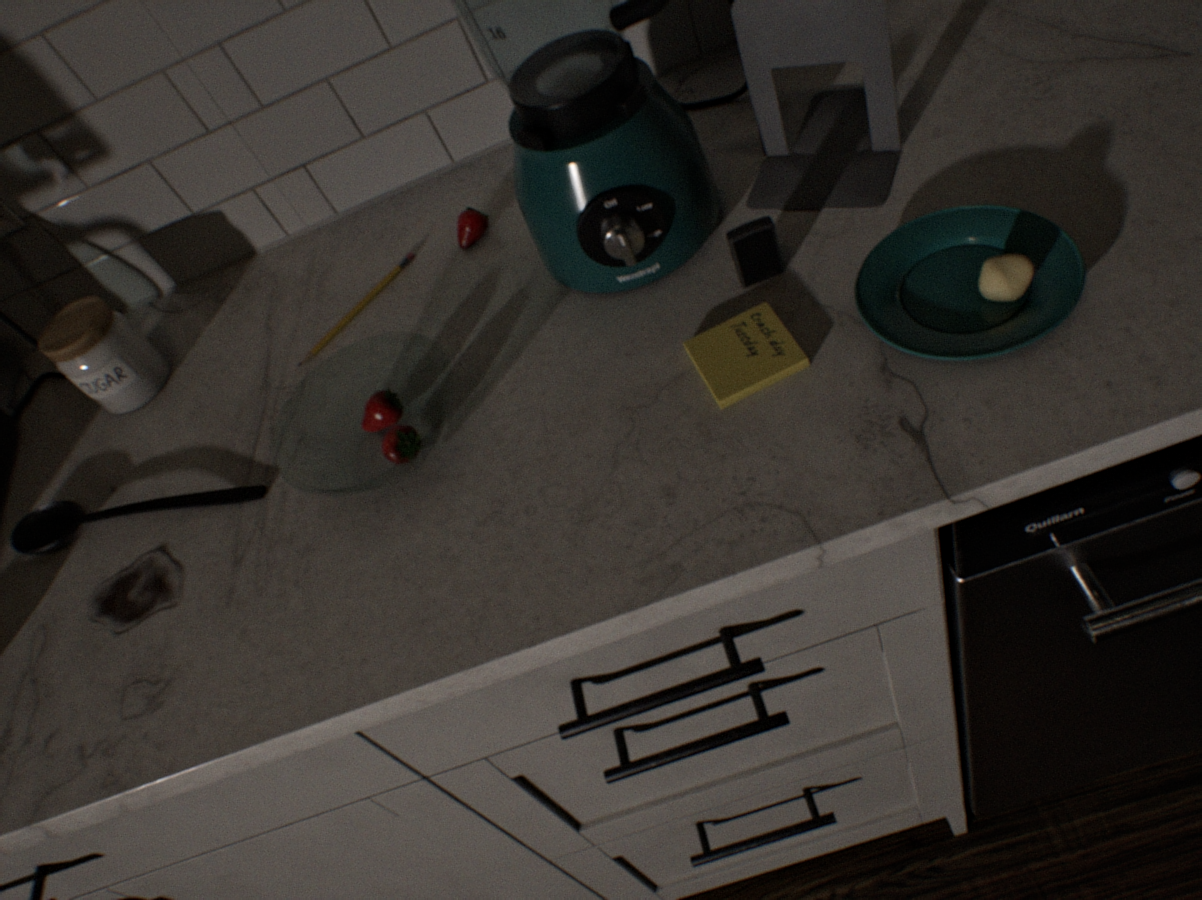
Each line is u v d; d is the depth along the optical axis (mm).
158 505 858
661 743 897
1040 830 1279
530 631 659
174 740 709
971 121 815
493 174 1024
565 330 833
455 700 739
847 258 769
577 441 750
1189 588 701
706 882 1247
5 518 953
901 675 865
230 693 718
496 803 910
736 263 765
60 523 911
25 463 1000
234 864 900
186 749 700
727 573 633
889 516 618
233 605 772
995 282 668
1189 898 1181
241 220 1061
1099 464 613
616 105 723
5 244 1028
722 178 885
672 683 789
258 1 893
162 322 1076
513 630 664
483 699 746
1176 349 619
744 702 863
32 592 869
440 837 948
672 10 976
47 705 777
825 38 760
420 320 914
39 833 719
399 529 759
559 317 847
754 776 988
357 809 859
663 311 805
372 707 671
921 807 1179
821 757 984
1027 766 1101
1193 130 725
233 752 684
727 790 1004
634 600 645
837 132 865
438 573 718
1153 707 1030
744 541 644
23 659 820
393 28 935
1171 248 667
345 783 813
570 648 661
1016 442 618
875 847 1335
